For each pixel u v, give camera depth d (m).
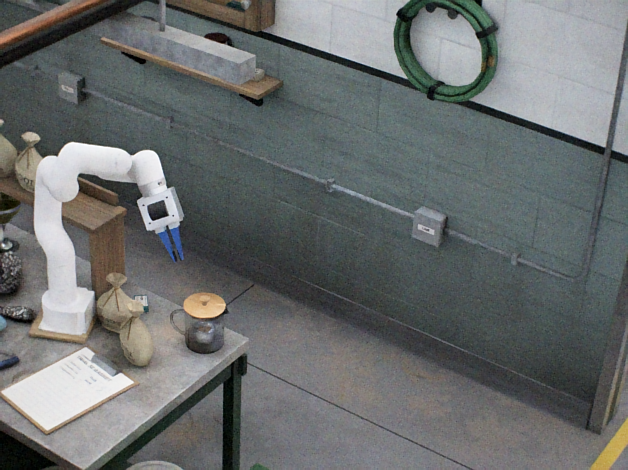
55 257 3.549
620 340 4.524
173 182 5.536
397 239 4.939
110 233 3.760
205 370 3.572
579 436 4.752
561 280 4.570
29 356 3.582
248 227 5.385
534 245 4.576
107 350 3.624
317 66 4.805
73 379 3.500
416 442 4.696
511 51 4.290
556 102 4.272
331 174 4.994
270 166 5.163
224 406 3.810
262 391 4.905
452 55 4.435
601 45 4.080
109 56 5.436
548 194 4.448
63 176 3.433
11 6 5.671
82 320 3.640
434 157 4.670
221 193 5.392
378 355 5.123
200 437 4.668
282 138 5.062
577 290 4.547
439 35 4.431
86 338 3.650
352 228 5.050
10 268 3.871
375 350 5.149
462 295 4.869
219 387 4.912
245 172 5.259
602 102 4.168
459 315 4.920
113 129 5.617
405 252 4.944
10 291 3.821
